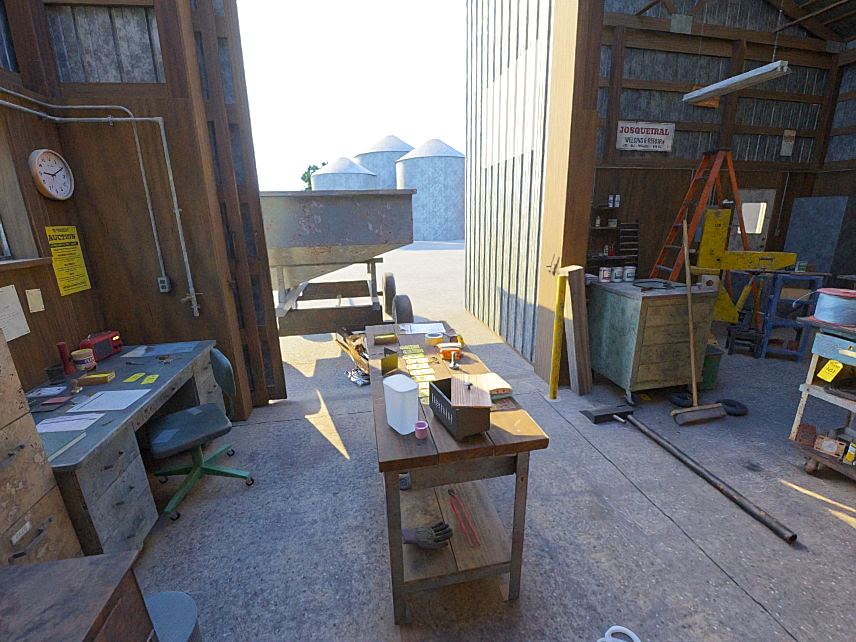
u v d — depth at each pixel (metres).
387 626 1.467
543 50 3.296
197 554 1.802
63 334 2.241
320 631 1.451
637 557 1.736
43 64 2.195
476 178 5.377
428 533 1.601
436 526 1.666
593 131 2.940
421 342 2.344
